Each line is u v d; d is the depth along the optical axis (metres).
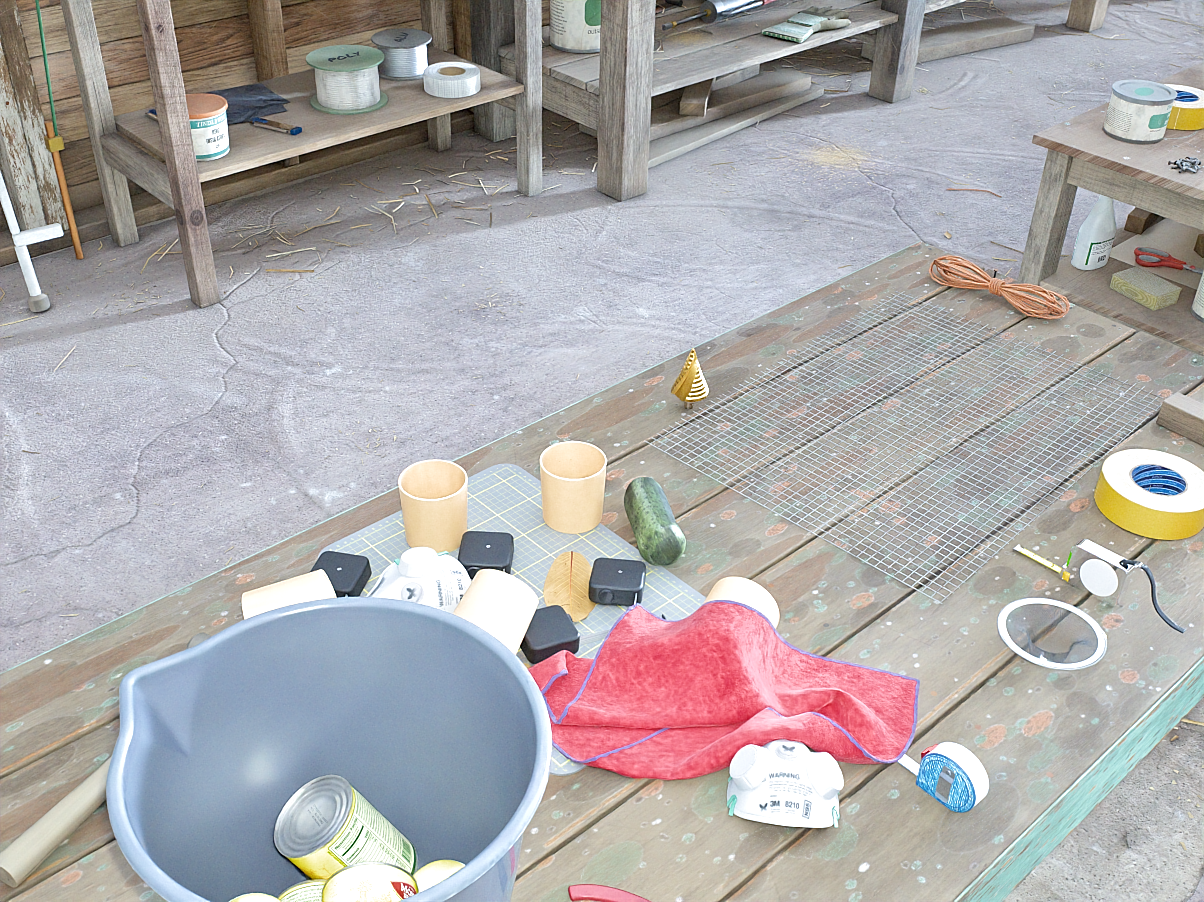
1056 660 1.382
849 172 3.285
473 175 3.217
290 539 1.522
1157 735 1.419
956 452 1.700
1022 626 1.374
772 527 1.560
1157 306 2.446
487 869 0.829
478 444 2.248
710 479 1.640
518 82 2.973
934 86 3.840
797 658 1.363
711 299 2.706
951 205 3.130
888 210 3.097
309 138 2.661
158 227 2.934
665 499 1.523
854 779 1.240
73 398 2.341
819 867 1.156
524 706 0.957
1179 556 1.532
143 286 2.699
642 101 2.997
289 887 1.040
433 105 2.835
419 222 2.985
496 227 2.972
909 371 1.870
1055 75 3.947
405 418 2.310
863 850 1.173
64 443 2.223
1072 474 1.664
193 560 1.975
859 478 1.648
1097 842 1.574
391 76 2.971
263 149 2.607
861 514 1.585
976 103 3.726
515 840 0.847
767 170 3.284
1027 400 1.805
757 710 1.280
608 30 2.907
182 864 0.975
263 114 2.762
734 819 1.198
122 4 2.775
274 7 2.921
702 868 1.152
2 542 2.000
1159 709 1.350
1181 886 1.524
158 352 2.480
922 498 1.615
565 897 1.124
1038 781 1.244
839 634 1.407
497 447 1.688
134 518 2.057
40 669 1.338
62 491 2.111
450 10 3.360
